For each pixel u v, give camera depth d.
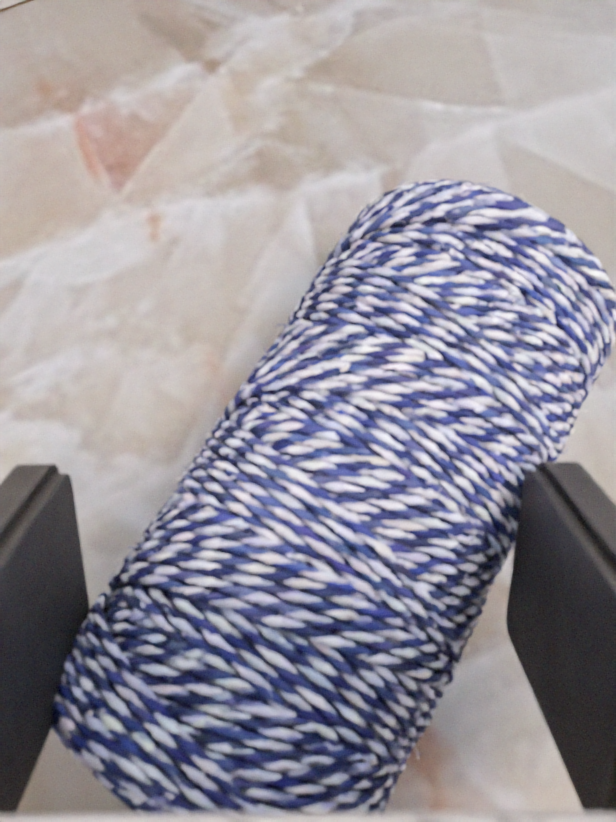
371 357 0.106
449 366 0.103
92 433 0.157
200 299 0.169
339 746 0.091
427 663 0.098
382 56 0.195
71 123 0.187
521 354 0.106
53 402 0.160
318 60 0.194
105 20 0.199
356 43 0.196
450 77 0.192
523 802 0.132
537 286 0.109
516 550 0.107
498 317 0.107
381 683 0.093
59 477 0.099
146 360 0.163
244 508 0.098
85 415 0.158
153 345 0.164
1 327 0.166
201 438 0.157
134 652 0.094
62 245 0.174
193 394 0.160
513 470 0.106
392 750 0.097
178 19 0.199
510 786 0.133
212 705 0.088
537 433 0.108
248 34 0.197
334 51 0.195
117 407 0.159
